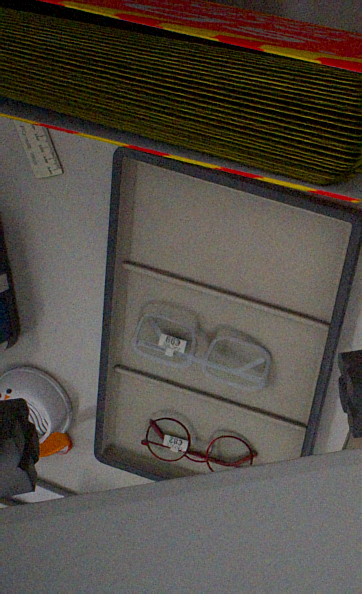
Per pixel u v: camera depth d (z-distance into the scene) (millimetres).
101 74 333
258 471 145
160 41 321
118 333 740
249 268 681
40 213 711
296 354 708
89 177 684
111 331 728
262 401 739
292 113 321
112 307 715
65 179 690
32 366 791
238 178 634
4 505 858
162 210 675
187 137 340
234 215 662
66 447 825
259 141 331
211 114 334
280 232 659
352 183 347
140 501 138
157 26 310
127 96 336
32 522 134
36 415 806
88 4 322
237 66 318
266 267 676
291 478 143
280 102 327
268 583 124
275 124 325
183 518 135
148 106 334
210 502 138
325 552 129
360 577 125
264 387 731
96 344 761
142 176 666
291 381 722
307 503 138
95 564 127
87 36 328
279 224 656
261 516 135
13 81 344
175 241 686
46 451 782
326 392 716
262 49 305
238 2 592
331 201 643
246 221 662
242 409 742
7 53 344
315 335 695
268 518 135
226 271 687
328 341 676
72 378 786
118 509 136
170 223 679
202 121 332
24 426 178
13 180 703
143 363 751
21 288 752
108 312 716
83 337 761
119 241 688
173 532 132
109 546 130
